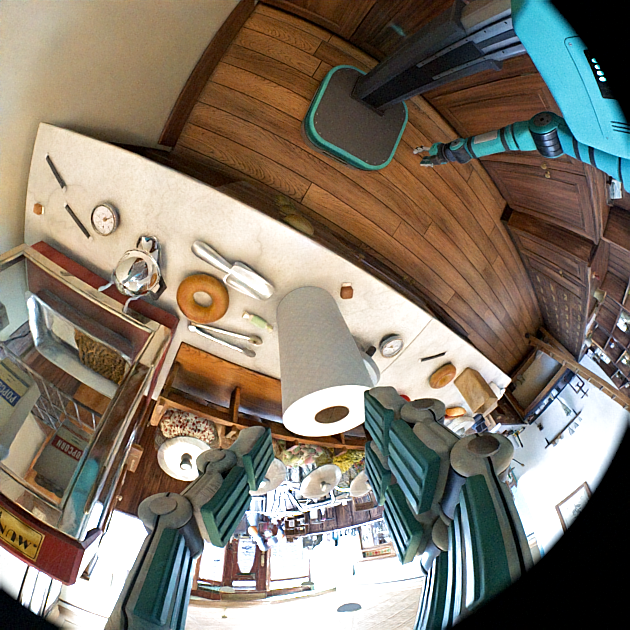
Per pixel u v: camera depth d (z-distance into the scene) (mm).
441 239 1234
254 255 401
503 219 1068
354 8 469
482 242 1206
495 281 1333
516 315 1486
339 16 564
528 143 217
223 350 500
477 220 1143
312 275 412
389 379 537
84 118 427
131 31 335
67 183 347
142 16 316
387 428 55
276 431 466
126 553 1469
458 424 651
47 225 386
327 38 780
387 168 1088
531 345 1724
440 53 250
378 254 1312
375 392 73
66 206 363
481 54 166
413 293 857
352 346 282
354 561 3212
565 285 657
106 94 444
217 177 1070
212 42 695
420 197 1136
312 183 1162
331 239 701
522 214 887
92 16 202
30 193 351
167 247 401
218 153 1114
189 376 531
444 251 1267
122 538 1696
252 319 438
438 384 518
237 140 1082
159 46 478
